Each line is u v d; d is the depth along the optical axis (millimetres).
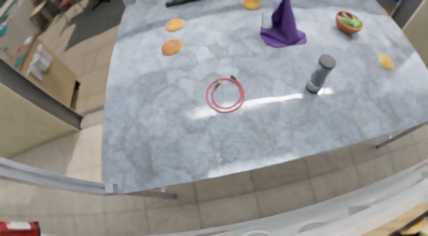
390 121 705
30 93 939
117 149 686
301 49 816
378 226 531
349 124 702
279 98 737
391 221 517
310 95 741
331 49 821
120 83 782
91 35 2089
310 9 922
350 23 822
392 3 2326
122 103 748
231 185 1451
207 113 722
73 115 1527
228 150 679
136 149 685
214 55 808
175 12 926
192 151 679
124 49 852
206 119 715
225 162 666
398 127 696
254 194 1428
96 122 1637
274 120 710
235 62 793
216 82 763
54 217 1334
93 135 1595
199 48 824
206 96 736
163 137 697
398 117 711
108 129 713
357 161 1482
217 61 797
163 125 712
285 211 1383
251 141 687
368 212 643
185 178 651
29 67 962
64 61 1972
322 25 877
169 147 685
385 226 496
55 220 1325
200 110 727
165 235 1228
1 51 1465
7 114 882
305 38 826
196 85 761
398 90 756
